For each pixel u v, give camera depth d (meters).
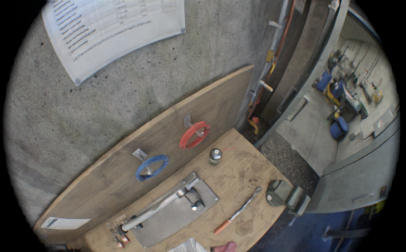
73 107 0.137
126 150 0.273
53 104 0.097
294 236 0.922
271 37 0.431
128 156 0.293
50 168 0.124
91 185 0.235
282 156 1.637
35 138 0.074
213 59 0.321
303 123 1.974
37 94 0.059
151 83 0.246
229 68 0.407
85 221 0.297
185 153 0.581
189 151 0.600
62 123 0.129
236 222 0.535
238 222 0.534
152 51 0.193
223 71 0.396
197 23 0.202
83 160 0.213
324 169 1.418
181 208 0.577
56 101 0.101
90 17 0.068
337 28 0.174
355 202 0.327
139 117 0.286
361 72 1.127
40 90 0.062
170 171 0.617
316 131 1.870
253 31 0.327
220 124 0.641
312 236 0.815
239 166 0.718
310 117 2.065
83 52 0.098
